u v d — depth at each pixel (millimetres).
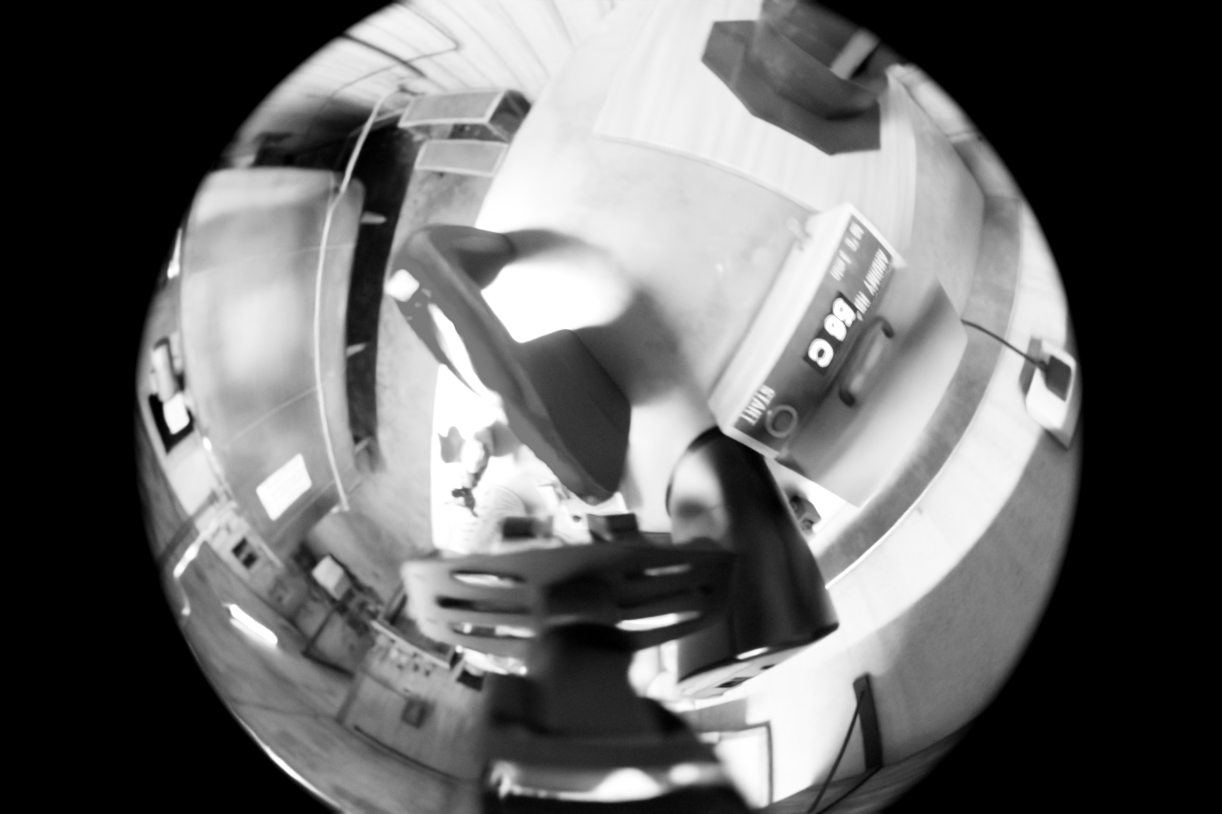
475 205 899
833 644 221
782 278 194
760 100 107
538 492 364
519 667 65
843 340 159
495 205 206
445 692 1784
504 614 97
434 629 92
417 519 1971
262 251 284
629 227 210
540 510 381
